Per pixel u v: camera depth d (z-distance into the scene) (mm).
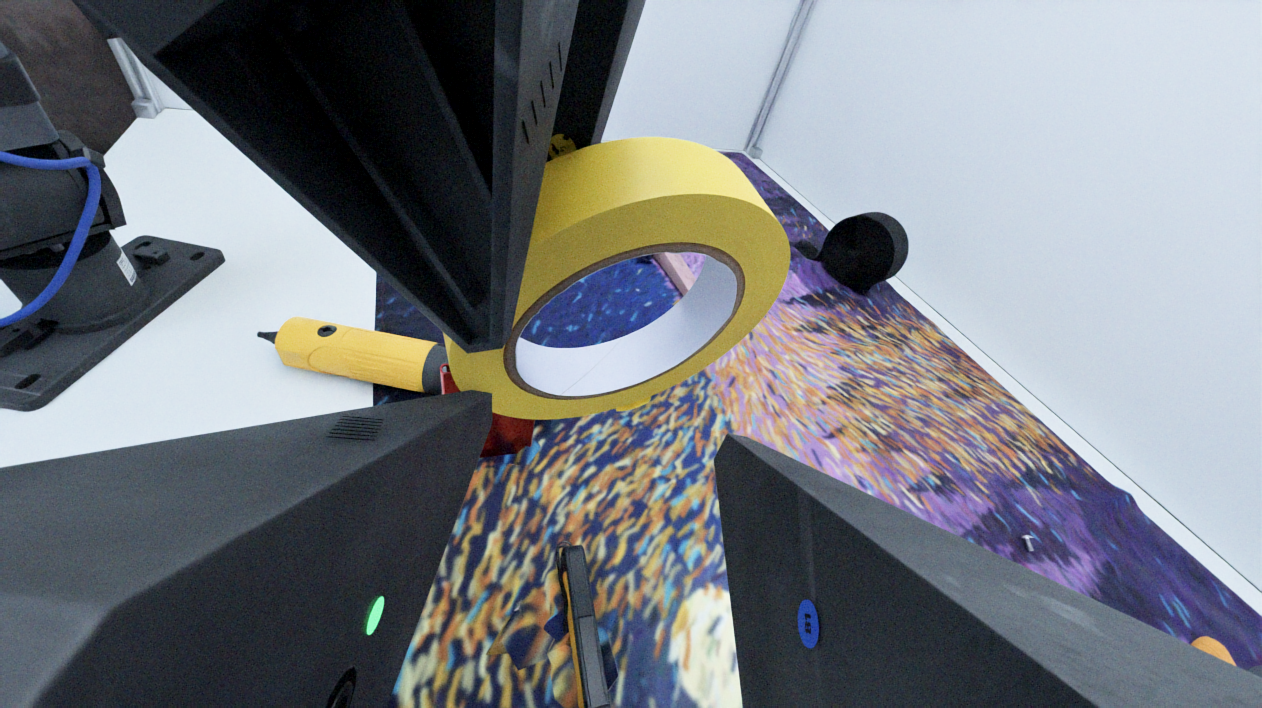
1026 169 529
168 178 516
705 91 843
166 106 623
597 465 361
